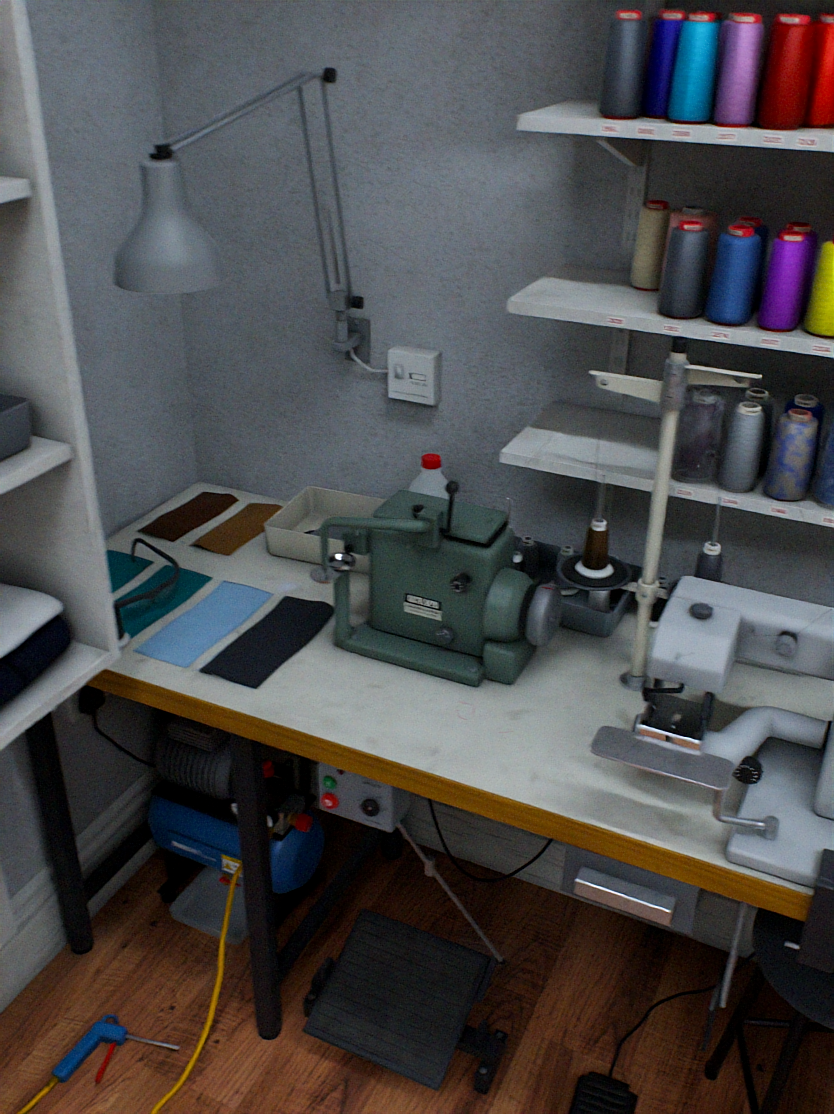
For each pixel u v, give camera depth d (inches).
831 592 67.05
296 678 61.62
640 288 59.44
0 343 50.67
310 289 74.05
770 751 54.85
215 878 88.41
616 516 71.31
